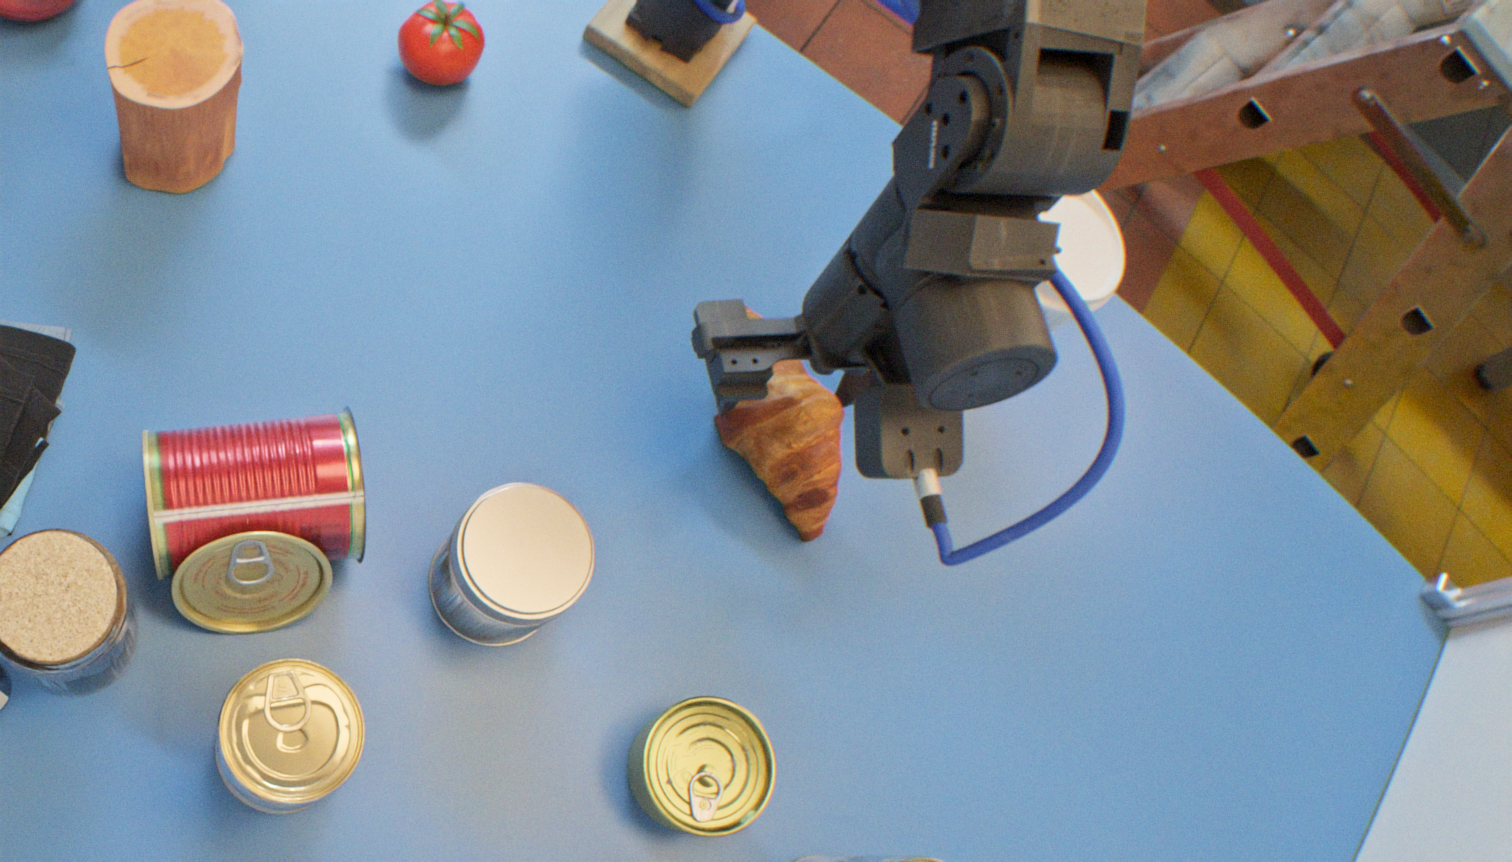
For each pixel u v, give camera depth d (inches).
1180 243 63.14
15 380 26.90
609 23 28.41
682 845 25.78
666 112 28.62
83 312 27.95
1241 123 43.19
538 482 27.12
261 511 23.84
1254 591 26.45
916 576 26.64
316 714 22.16
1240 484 26.89
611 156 28.42
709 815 24.41
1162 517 26.78
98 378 27.68
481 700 26.36
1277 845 25.44
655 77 28.41
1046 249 17.13
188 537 24.11
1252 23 50.41
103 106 28.83
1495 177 34.37
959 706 26.14
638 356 27.57
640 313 27.74
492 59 28.91
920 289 18.24
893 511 26.89
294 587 25.58
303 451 23.83
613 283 27.88
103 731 26.39
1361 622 26.27
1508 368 58.85
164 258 28.13
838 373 27.45
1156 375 27.38
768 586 26.66
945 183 17.09
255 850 25.94
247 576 25.19
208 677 26.54
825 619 26.52
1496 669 23.87
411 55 27.62
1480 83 32.79
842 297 20.92
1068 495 18.13
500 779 26.08
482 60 28.90
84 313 27.94
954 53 16.28
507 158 28.44
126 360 27.74
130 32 24.97
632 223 28.12
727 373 22.70
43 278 28.11
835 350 22.02
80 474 27.32
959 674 26.26
